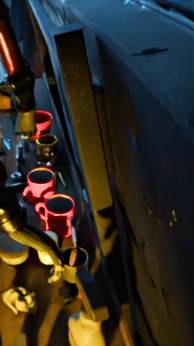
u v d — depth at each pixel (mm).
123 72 348
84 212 970
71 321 596
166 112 255
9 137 1318
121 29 380
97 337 555
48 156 1191
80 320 543
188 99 236
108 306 751
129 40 347
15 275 807
